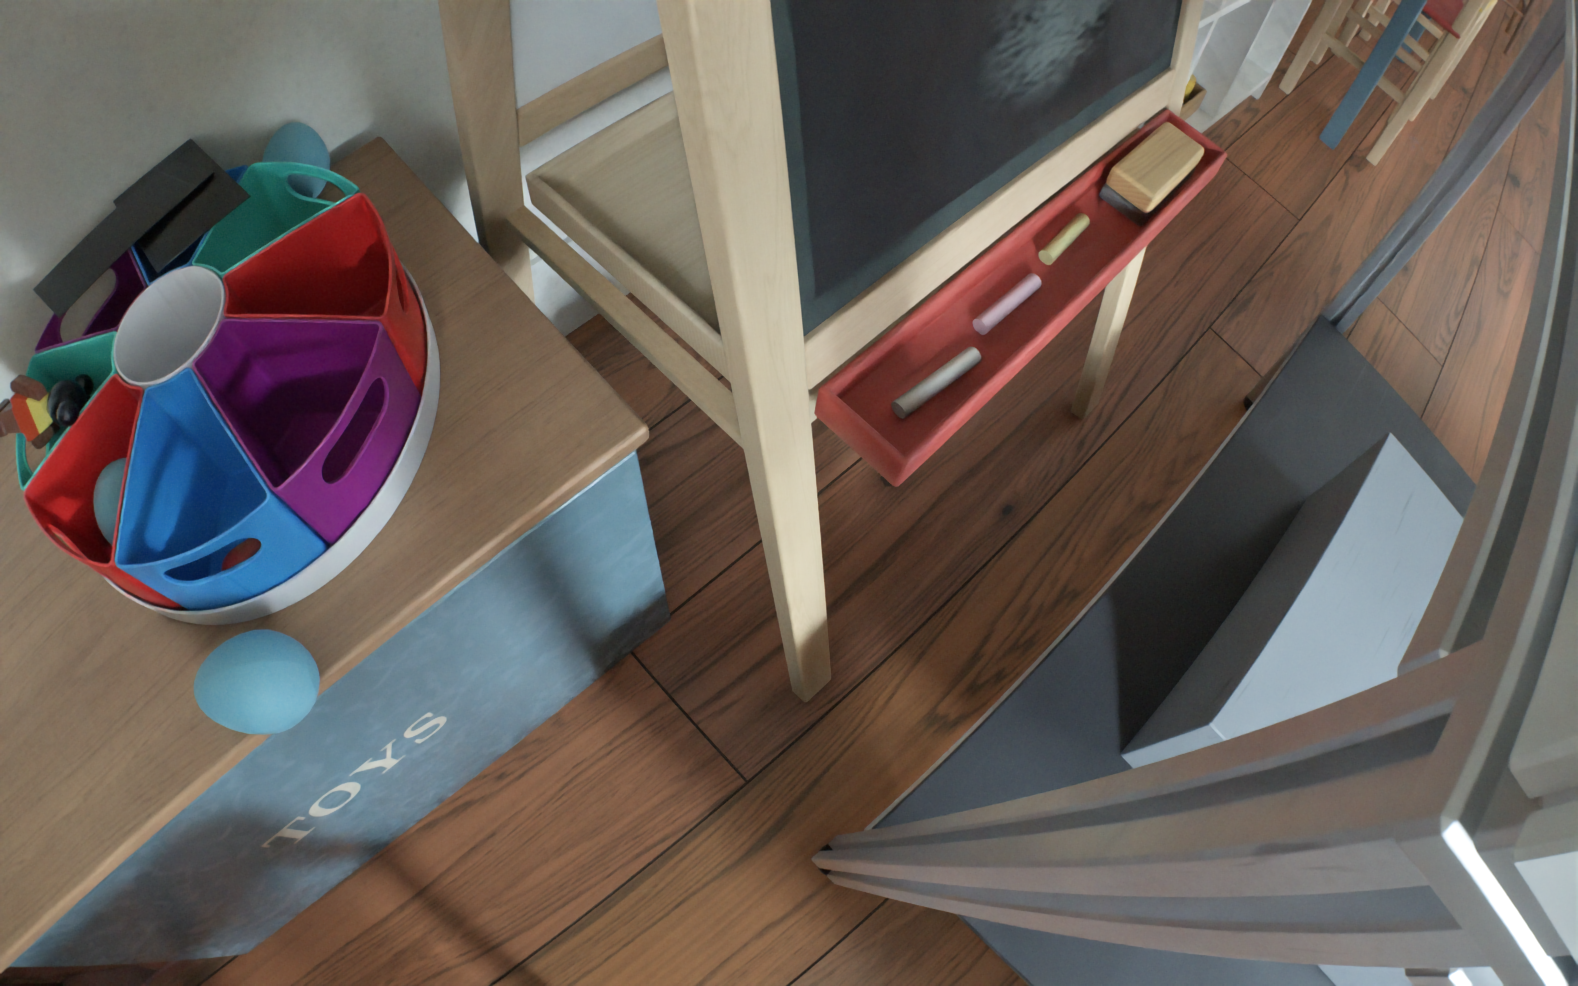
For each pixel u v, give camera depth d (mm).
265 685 381
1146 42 557
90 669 422
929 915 792
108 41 388
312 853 646
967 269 543
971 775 638
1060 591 953
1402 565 566
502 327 543
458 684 619
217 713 376
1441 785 64
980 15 395
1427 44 1746
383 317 424
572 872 796
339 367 457
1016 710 662
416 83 640
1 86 337
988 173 504
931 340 546
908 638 926
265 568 412
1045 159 545
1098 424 1052
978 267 546
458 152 740
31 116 374
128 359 408
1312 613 546
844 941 778
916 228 484
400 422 463
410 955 740
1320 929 107
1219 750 165
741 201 353
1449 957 78
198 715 419
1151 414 1064
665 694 884
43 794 380
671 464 1000
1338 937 102
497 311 549
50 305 407
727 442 1015
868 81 370
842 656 911
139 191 472
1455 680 91
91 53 383
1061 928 233
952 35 391
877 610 935
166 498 406
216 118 512
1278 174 1319
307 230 448
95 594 444
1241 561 727
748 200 356
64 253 473
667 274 613
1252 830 118
